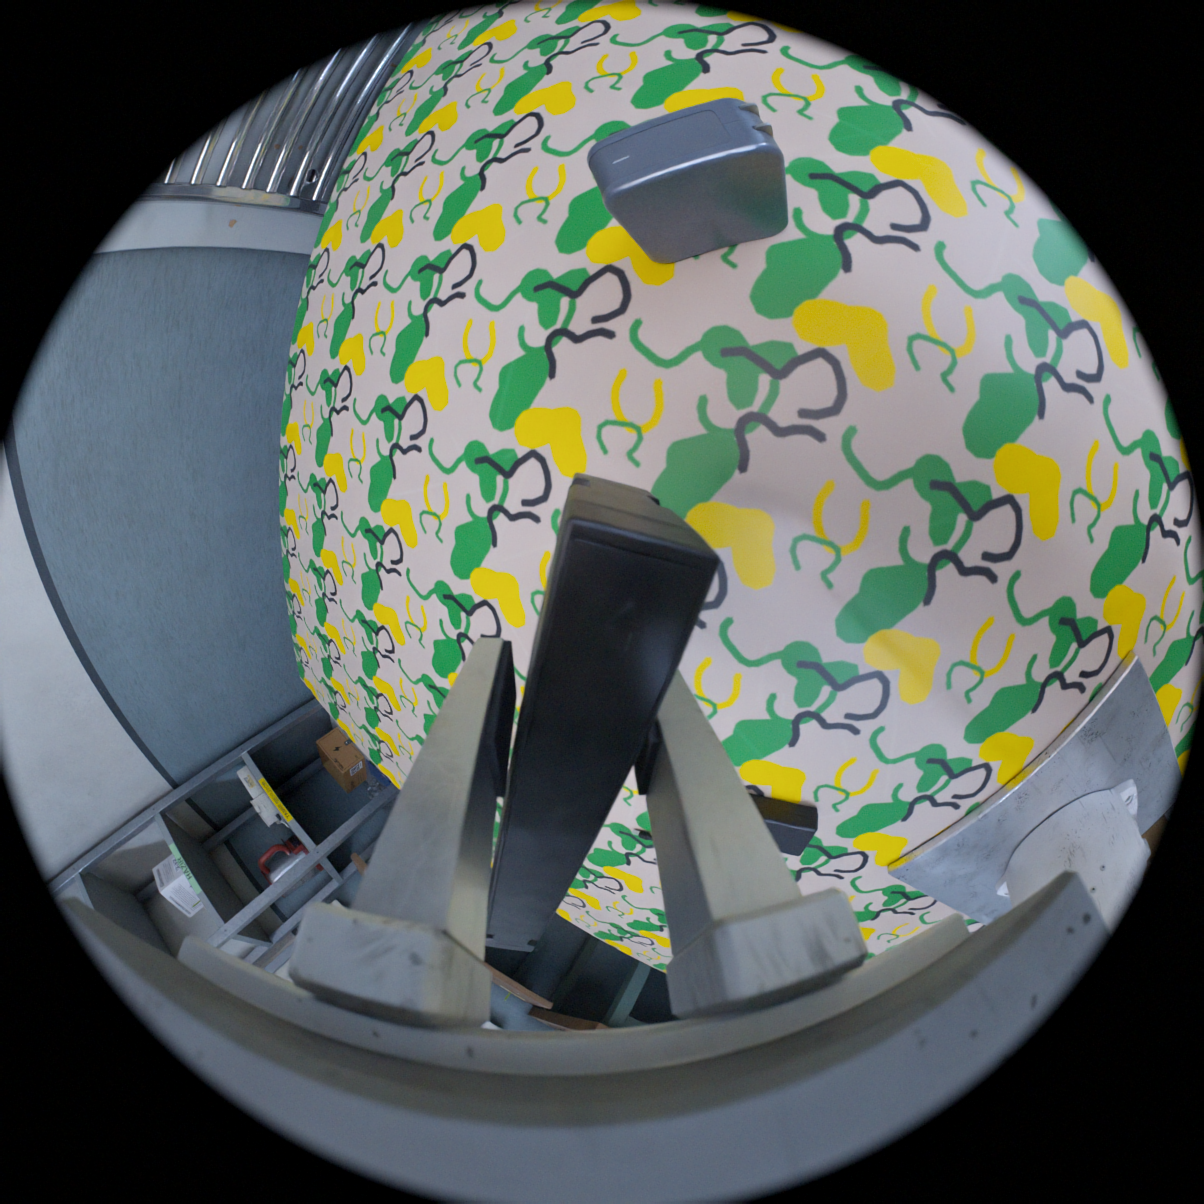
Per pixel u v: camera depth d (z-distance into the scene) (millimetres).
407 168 200
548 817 75
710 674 279
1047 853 133
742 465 216
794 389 183
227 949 562
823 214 123
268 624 827
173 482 425
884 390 158
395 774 673
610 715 63
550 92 126
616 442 246
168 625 528
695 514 241
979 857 197
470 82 128
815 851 294
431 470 328
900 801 237
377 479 369
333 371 346
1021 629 155
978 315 106
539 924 107
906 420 158
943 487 160
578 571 52
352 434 365
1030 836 161
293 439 434
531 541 307
